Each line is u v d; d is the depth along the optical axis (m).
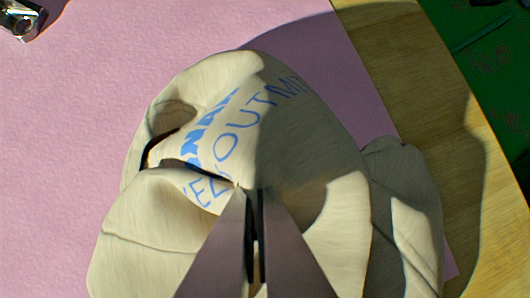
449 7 0.491
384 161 0.202
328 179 0.163
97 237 0.210
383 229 0.184
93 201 0.216
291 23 0.253
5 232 0.210
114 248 0.188
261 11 0.257
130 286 0.190
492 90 0.451
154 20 0.256
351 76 0.241
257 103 0.156
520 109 0.443
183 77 0.215
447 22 0.483
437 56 0.247
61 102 0.237
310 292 0.083
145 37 0.251
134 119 0.232
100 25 0.255
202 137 0.160
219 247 0.102
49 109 0.235
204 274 0.090
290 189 0.148
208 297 0.082
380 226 0.185
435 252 0.185
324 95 0.237
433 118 0.233
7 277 0.201
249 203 0.128
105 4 0.261
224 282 0.087
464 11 0.490
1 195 0.217
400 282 0.180
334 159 0.161
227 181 0.169
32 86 0.241
